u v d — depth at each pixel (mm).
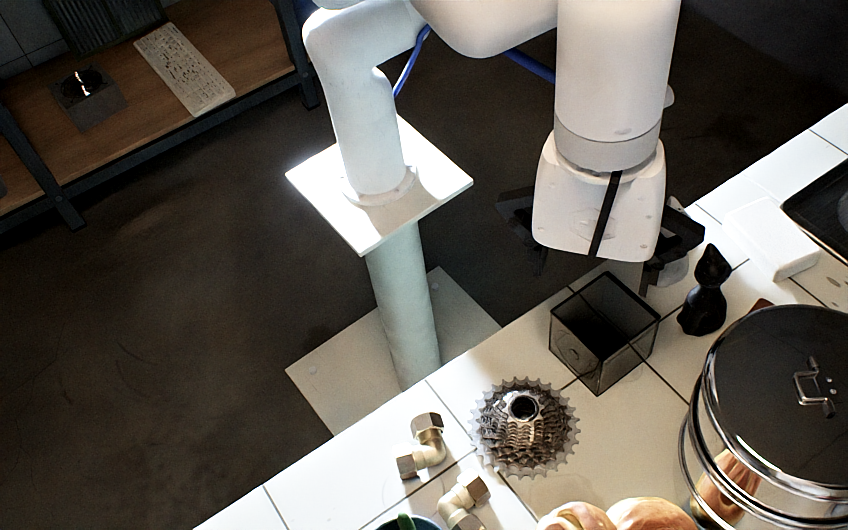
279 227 2128
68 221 2158
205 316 1976
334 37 994
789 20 2420
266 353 1893
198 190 2243
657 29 470
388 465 799
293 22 2158
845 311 850
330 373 1827
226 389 1844
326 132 2333
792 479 558
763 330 627
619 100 507
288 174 1280
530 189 655
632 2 461
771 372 603
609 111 515
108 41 2398
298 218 2141
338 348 1866
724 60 2343
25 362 1949
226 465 1730
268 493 794
